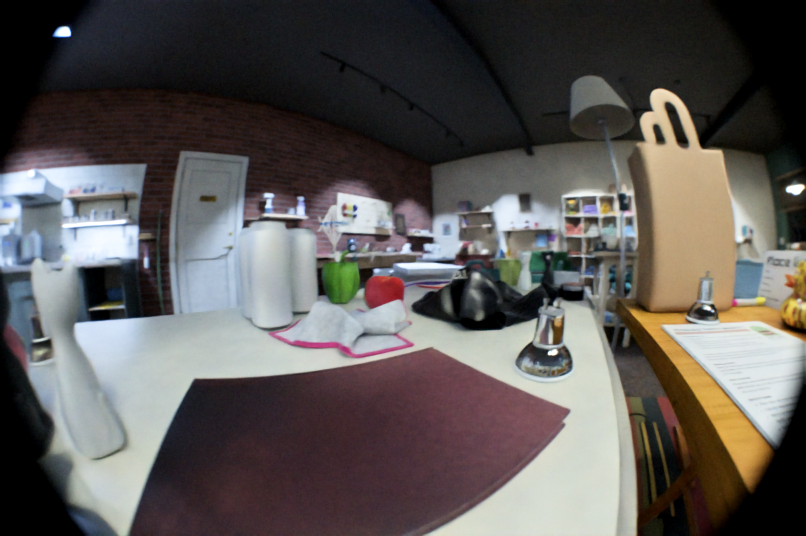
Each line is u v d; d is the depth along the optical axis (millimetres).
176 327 238
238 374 161
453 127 3453
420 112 3022
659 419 445
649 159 179
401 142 4093
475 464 73
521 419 98
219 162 1986
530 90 2125
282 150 2634
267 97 2160
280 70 1724
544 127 2983
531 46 1353
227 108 1889
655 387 680
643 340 158
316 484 60
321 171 3155
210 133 1804
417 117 3172
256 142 2322
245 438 76
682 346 90
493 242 4530
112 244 985
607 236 1930
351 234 3651
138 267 1284
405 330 319
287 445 80
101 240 852
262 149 2407
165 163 1423
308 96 2369
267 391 126
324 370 169
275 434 86
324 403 123
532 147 3780
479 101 2609
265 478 55
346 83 2226
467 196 4833
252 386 128
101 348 90
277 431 89
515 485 64
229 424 82
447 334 296
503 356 214
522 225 4110
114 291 930
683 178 140
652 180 183
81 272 491
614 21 531
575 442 78
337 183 3394
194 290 1867
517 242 4201
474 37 1422
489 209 4534
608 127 645
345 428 101
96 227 778
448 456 80
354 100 2629
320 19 1131
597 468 53
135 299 1167
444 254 5295
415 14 1184
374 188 3999
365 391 141
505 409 111
